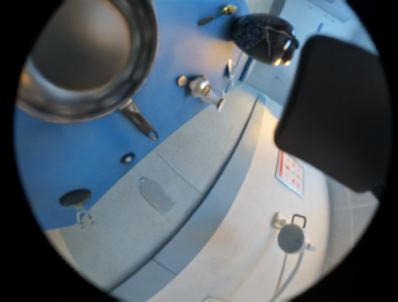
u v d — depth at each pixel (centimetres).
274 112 104.6
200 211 29.7
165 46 12.7
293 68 166.6
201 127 60.9
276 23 10.6
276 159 56.4
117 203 23.0
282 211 31.9
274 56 18.1
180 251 16.7
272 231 24.4
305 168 55.6
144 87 15.5
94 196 12.6
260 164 51.6
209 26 15.3
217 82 44.4
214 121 66.9
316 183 45.4
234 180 41.0
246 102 98.2
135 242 15.0
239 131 66.0
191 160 45.9
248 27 15.7
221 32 19.7
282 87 227.9
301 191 40.0
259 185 42.6
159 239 19.3
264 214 31.5
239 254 17.7
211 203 32.6
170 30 10.6
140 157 27.8
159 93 20.2
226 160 49.7
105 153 14.0
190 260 14.4
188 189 36.6
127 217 21.0
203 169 44.2
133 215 22.7
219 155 50.9
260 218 30.2
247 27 15.9
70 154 6.0
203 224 26.1
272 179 45.7
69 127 5.3
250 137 61.7
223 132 62.1
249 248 19.5
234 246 20.8
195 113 47.1
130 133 18.9
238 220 29.7
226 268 12.7
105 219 15.8
